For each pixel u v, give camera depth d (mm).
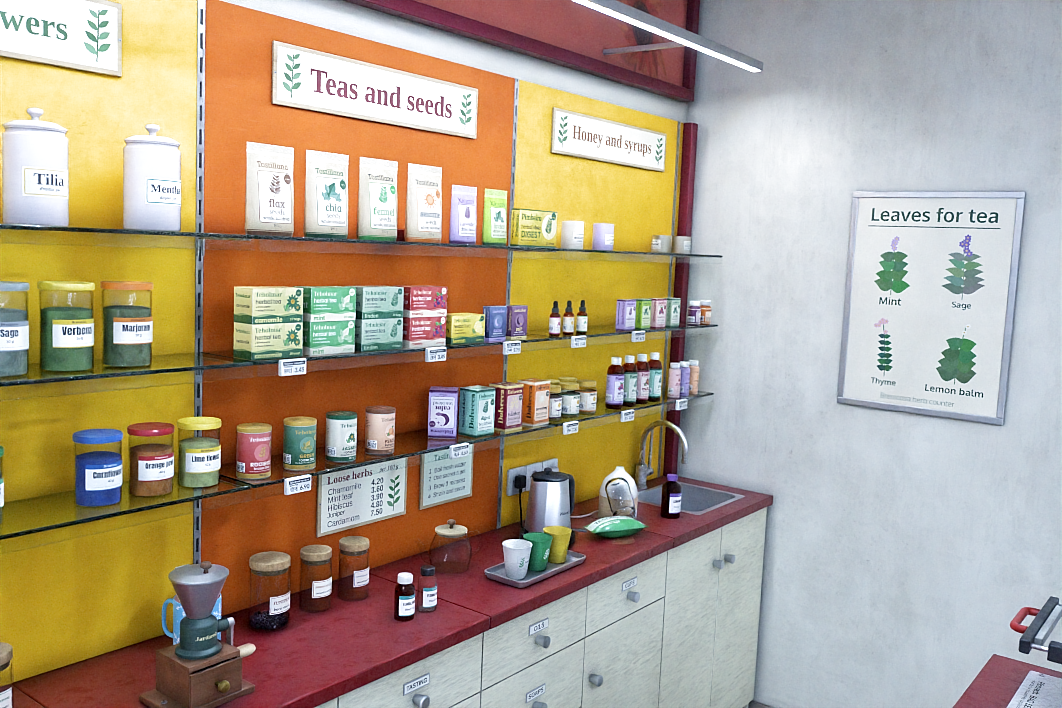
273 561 2128
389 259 2511
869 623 3376
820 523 3466
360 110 2374
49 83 1786
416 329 2358
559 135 3026
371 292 2233
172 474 1900
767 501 3514
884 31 3234
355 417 2234
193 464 1934
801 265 3458
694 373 3544
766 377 3565
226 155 2097
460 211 2456
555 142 3013
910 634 3290
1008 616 3094
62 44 1790
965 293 3111
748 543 3465
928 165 3170
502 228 2587
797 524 3521
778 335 3527
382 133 2449
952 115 3116
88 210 1868
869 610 3373
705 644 3265
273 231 1999
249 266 2172
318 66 2260
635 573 2841
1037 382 3005
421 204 2341
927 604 3249
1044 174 2961
